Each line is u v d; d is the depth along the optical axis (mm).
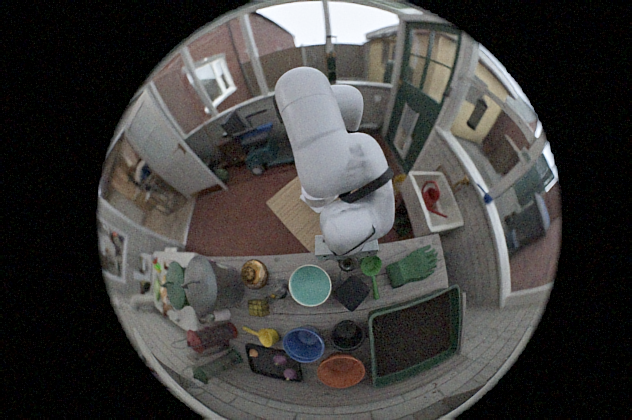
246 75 2478
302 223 603
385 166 171
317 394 224
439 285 415
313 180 168
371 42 1718
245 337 381
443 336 289
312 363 343
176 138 713
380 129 1912
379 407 136
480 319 349
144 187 967
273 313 427
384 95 1334
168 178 1115
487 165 1779
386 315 359
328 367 323
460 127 1755
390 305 414
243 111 1329
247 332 390
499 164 1491
